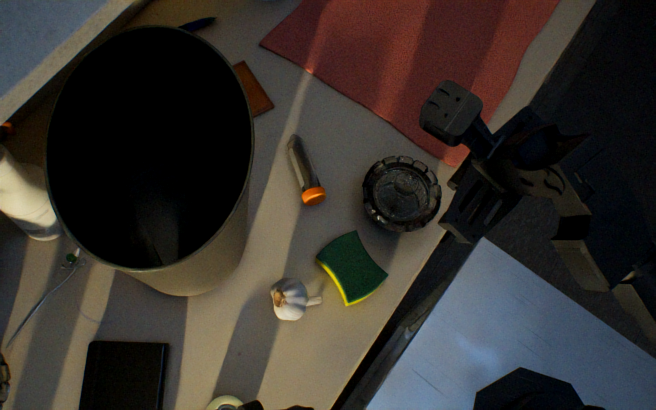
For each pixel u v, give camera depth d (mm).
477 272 1041
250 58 988
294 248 872
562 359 996
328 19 1024
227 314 829
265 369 806
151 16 1004
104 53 635
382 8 1041
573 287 1848
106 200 732
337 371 812
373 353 1729
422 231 896
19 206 748
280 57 993
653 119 2101
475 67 1009
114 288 831
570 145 505
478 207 619
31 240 848
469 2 1060
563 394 966
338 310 843
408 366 973
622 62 2183
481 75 1004
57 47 372
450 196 921
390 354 1583
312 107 962
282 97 965
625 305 523
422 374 970
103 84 662
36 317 809
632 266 498
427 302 1370
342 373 811
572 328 1017
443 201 917
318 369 811
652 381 993
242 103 627
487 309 1018
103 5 387
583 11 1077
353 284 830
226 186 785
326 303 845
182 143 806
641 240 498
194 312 827
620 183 495
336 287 855
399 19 1035
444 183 929
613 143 2052
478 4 1060
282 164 920
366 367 1713
